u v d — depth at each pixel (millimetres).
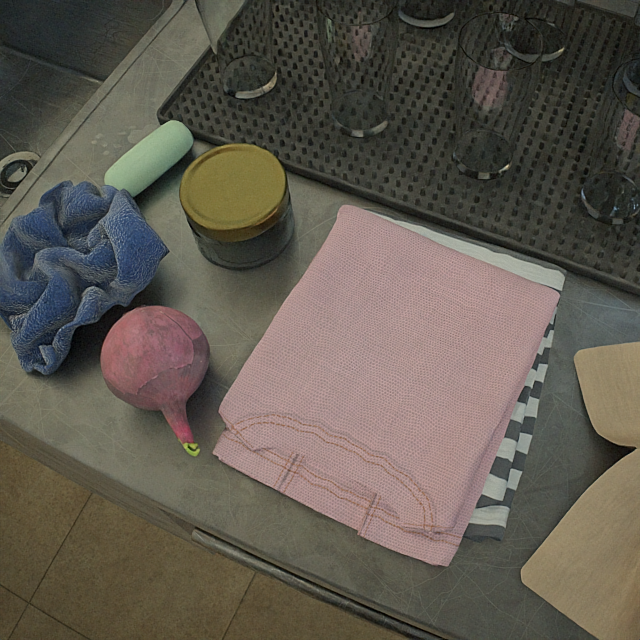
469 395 520
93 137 671
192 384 503
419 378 530
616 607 458
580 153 664
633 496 477
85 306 531
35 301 555
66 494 1320
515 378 522
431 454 502
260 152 585
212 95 695
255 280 593
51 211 590
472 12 763
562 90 695
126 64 723
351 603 684
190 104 689
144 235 551
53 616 1195
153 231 557
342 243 573
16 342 532
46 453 995
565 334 571
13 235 585
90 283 572
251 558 706
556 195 638
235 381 529
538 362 543
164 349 487
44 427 520
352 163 653
